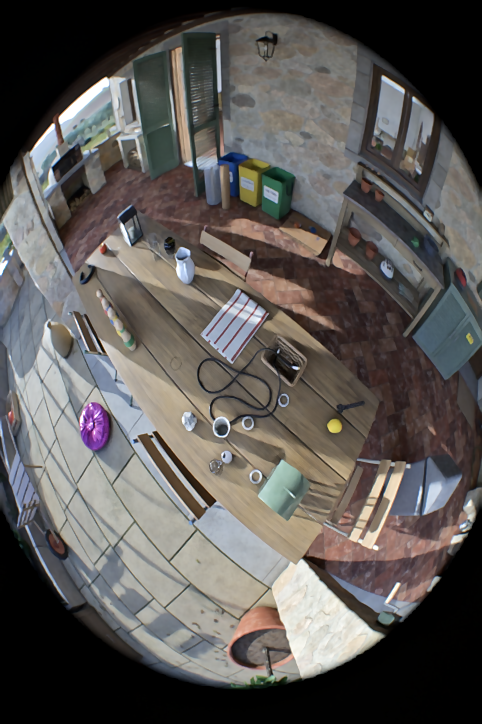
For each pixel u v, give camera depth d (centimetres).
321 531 136.5
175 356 114.1
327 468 90.8
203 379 109.2
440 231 125.5
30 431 156.4
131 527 135.8
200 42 108.7
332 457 92.7
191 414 97.0
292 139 207.2
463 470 124.2
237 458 94.4
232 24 88.1
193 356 114.1
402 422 167.1
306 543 76.5
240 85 179.7
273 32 87.1
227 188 258.7
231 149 277.7
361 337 205.2
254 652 62.3
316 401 104.0
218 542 136.4
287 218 278.6
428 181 117.2
